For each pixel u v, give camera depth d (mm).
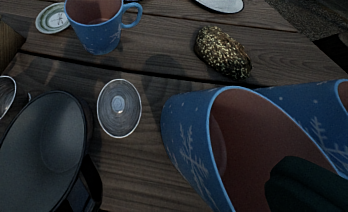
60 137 145
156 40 260
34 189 100
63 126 153
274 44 259
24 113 117
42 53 230
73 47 240
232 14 327
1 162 93
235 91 109
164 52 240
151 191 120
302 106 112
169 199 116
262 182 96
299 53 244
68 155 134
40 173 116
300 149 82
